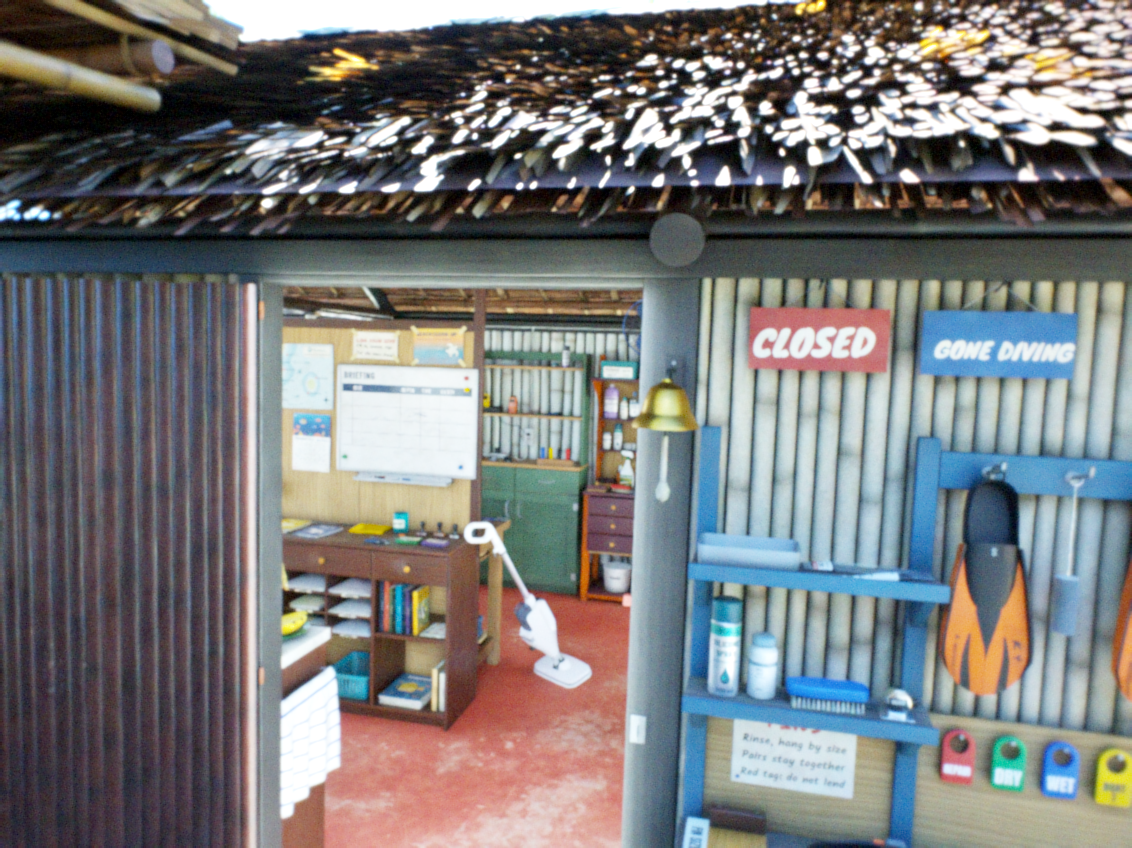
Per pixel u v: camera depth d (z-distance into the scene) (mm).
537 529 5929
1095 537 1519
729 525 1682
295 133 1539
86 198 1524
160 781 1965
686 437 1681
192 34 1954
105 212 1522
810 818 1654
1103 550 1527
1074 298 1510
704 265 1644
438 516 4057
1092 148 1231
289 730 2261
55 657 1942
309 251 1851
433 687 3767
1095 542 1520
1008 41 2160
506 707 4012
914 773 1585
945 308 1552
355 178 1386
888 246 1559
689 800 1697
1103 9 2488
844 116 1580
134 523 1908
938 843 1597
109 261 1981
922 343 1527
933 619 1597
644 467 1707
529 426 6266
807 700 1539
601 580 6074
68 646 1940
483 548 4281
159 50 1779
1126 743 1504
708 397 1680
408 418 4042
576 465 5927
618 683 4352
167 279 1976
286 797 2261
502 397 6286
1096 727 1543
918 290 1632
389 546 3719
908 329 1569
